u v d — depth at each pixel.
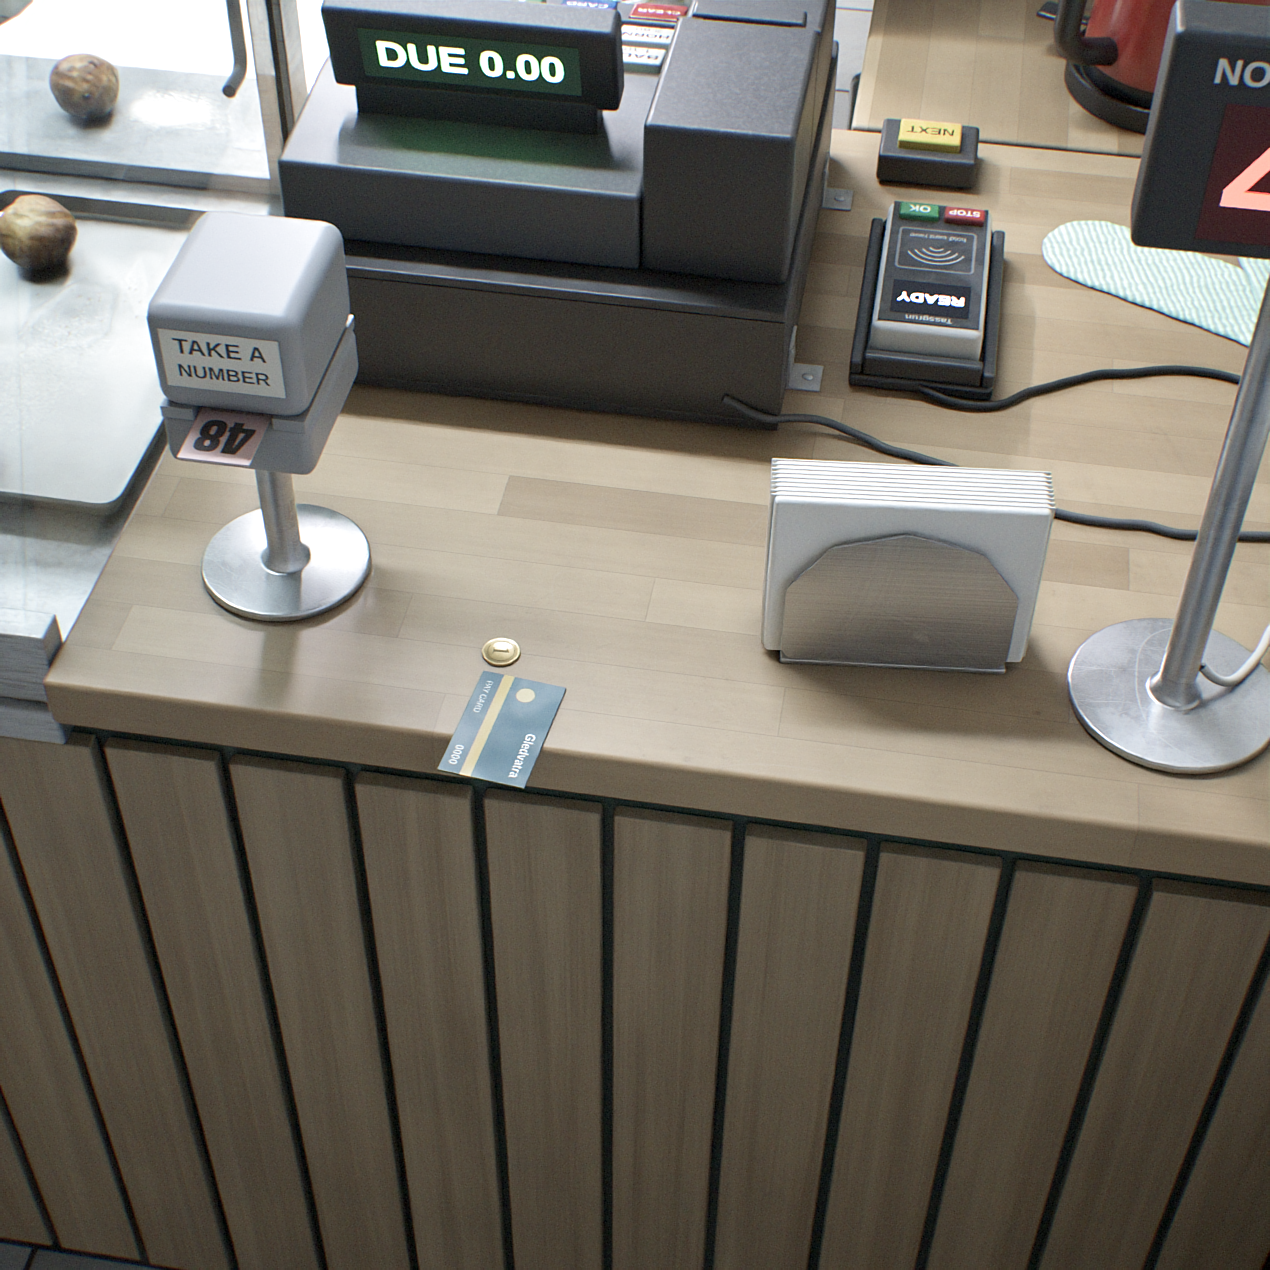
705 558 1.340
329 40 1.366
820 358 1.497
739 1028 1.434
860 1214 1.585
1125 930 1.295
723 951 1.380
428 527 1.358
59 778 1.362
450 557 1.337
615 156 1.377
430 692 1.250
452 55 1.359
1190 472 1.409
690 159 1.322
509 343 1.413
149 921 1.469
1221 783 1.205
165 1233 1.797
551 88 1.370
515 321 1.399
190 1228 1.782
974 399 1.464
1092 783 1.203
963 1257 1.605
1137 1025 1.356
